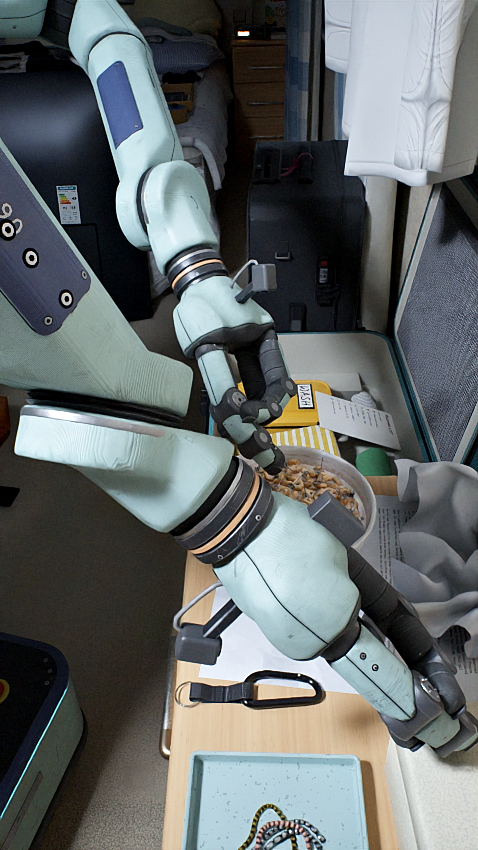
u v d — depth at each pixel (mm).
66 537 1722
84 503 1817
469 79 660
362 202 1402
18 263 279
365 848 460
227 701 560
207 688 569
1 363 301
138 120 738
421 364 1110
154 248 705
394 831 482
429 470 657
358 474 685
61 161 2274
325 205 1405
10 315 288
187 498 359
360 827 480
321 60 3218
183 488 358
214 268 692
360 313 1564
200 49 3307
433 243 1116
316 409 1192
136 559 1658
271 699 557
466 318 946
